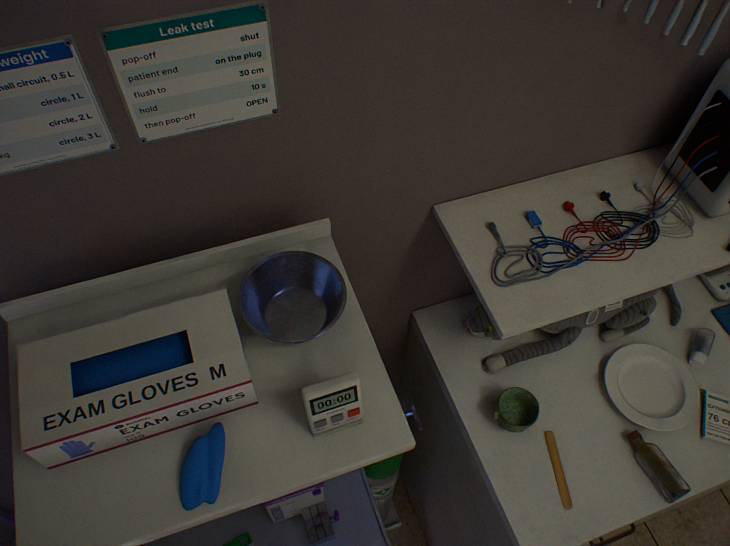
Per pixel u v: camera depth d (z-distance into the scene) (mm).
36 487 656
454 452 1320
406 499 1990
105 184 764
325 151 855
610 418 1214
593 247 992
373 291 1217
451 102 864
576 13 810
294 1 655
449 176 1001
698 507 2000
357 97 795
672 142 1155
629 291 957
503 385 1248
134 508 647
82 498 651
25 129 660
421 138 903
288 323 781
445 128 904
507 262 982
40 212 763
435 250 1174
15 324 768
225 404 689
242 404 705
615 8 827
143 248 883
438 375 1278
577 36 845
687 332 1332
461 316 1339
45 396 643
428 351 1301
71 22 589
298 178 879
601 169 1108
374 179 941
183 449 685
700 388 1257
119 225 829
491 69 839
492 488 1136
